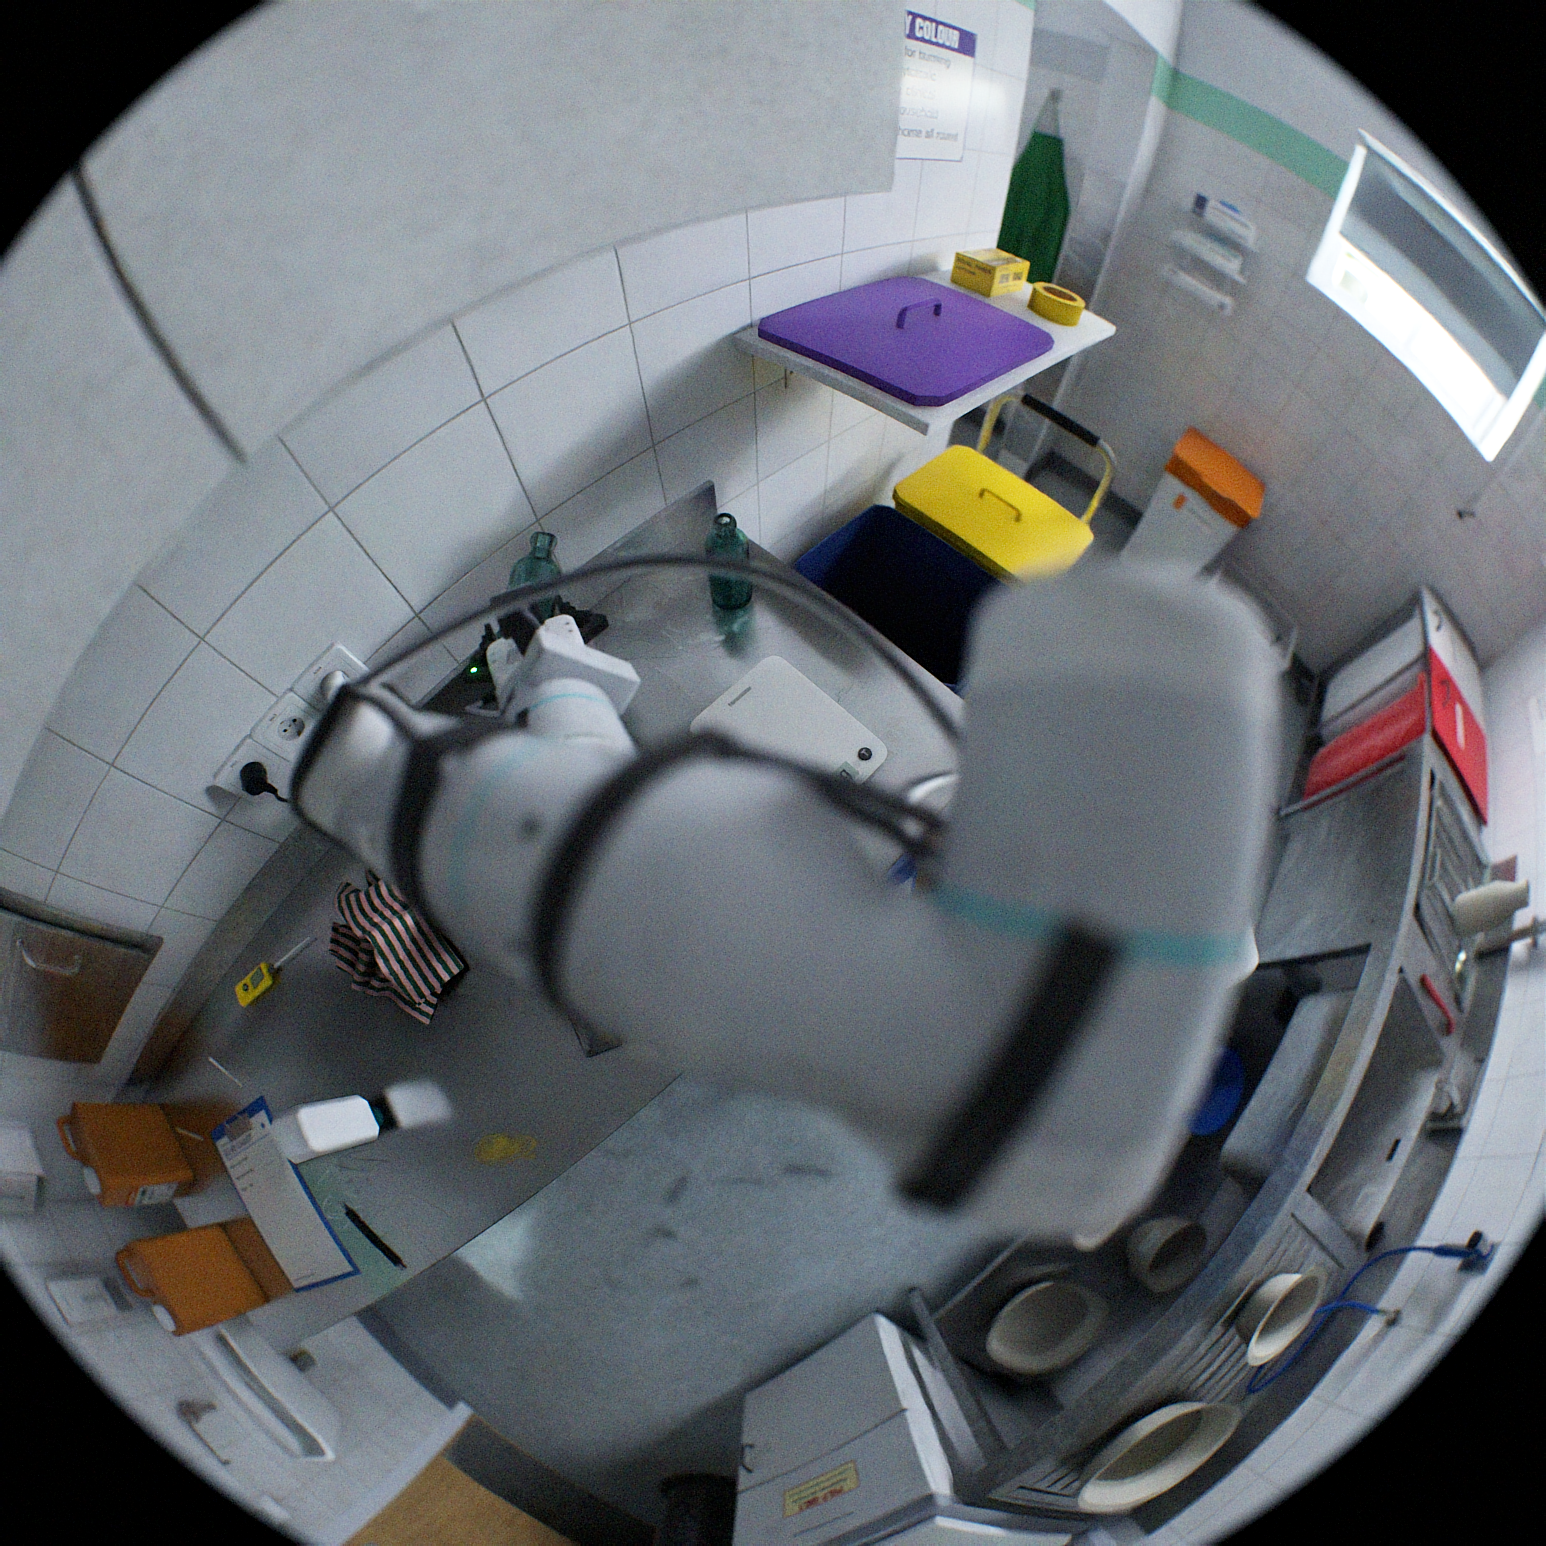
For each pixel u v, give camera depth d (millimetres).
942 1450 424
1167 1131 92
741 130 163
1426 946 531
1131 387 1597
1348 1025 562
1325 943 800
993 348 592
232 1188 461
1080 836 108
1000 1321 801
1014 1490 237
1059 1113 97
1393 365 581
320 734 258
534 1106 573
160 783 400
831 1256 1144
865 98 166
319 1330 367
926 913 145
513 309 408
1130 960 97
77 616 103
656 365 595
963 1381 603
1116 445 1862
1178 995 93
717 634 812
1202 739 97
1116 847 102
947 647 1282
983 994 117
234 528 341
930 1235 1152
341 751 245
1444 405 468
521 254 166
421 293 150
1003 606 137
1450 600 853
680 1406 901
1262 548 1587
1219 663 98
